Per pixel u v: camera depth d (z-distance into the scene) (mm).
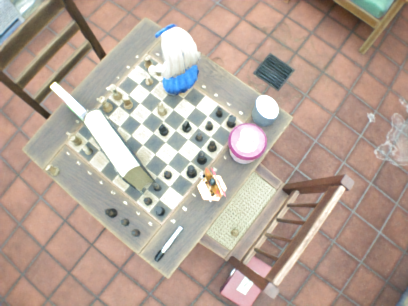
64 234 1760
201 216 1061
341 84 1992
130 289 1695
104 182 1085
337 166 1866
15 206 1793
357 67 2023
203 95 1162
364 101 1966
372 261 1733
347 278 1712
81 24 1230
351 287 1699
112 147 856
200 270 1724
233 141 1006
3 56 1033
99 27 2079
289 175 1852
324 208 895
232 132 1010
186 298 1687
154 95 1161
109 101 1154
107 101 1154
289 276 1717
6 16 1834
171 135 1126
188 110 1148
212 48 2041
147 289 1697
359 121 1934
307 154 1882
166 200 1073
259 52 2037
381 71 2020
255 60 2023
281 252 1749
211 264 1732
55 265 1717
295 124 1925
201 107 1151
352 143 1900
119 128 1131
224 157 1108
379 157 1880
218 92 1165
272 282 843
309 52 2043
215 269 1726
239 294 1613
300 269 1726
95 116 876
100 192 1077
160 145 1117
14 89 1143
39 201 1803
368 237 1767
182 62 901
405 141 1906
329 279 1712
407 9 2156
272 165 1865
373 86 1993
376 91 1985
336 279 1711
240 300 1605
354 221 1789
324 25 2097
